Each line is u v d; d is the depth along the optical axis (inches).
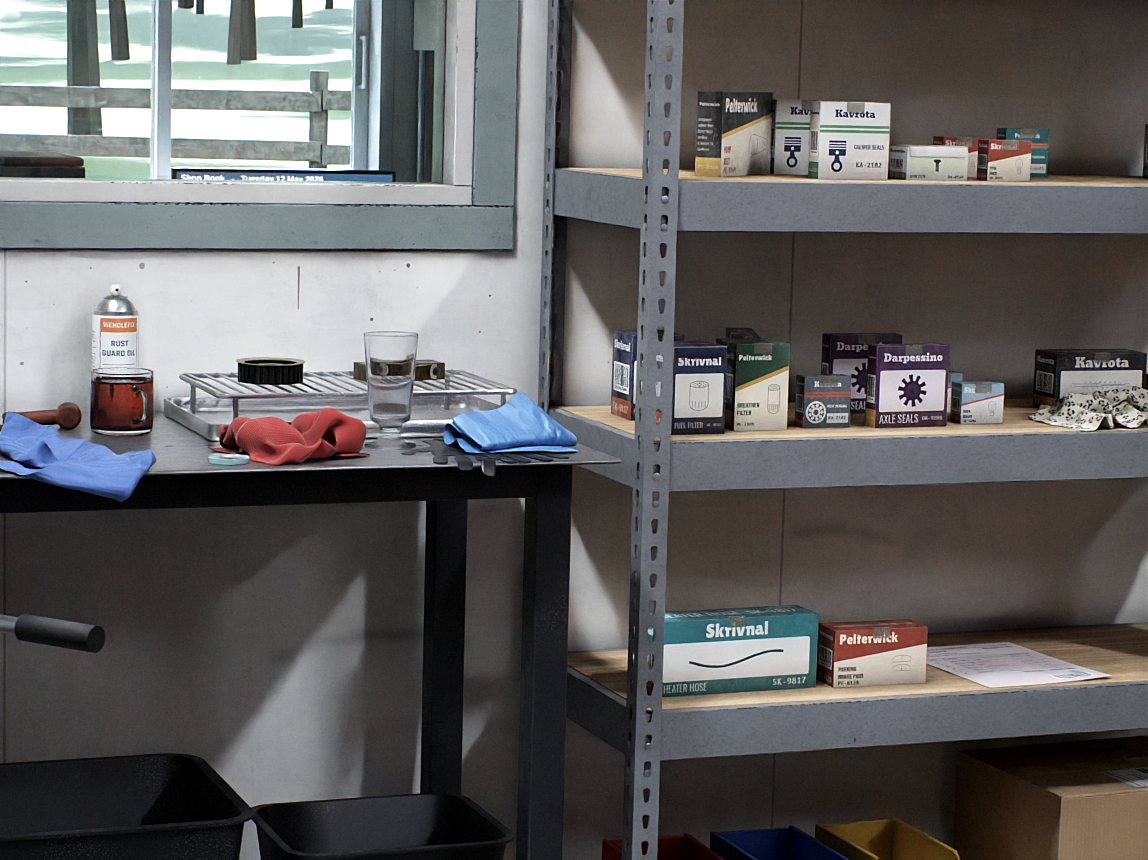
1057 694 163.23
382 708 166.90
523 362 167.27
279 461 139.56
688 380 155.47
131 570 160.47
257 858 165.33
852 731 158.77
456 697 164.02
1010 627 181.38
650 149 150.29
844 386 160.59
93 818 156.36
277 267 161.24
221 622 162.73
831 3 171.37
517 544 168.61
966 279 177.04
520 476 145.81
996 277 177.78
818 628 163.42
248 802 164.70
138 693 161.53
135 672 161.31
